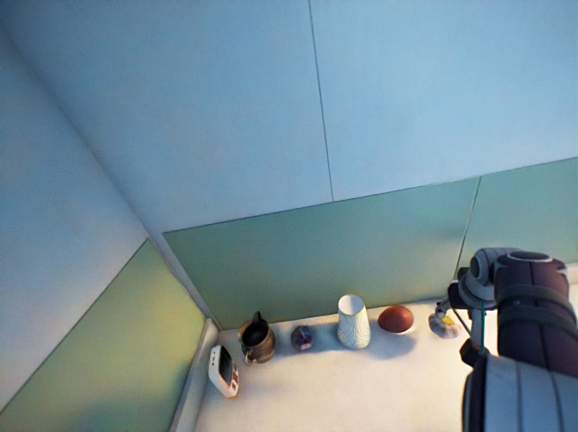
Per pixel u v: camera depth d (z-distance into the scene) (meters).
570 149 0.400
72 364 0.288
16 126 0.280
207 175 0.397
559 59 0.328
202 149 0.373
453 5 0.291
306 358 0.539
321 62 0.316
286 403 0.474
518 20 0.303
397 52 0.314
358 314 0.485
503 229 0.483
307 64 0.316
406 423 0.417
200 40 0.298
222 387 0.453
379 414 0.433
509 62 0.326
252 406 0.480
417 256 0.515
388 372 0.485
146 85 0.322
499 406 0.102
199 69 0.315
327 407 0.456
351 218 0.452
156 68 0.312
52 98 0.325
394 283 0.560
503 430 0.098
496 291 0.209
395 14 0.293
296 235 0.469
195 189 0.410
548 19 0.304
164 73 0.316
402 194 0.428
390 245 0.494
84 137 0.356
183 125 0.352
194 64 0.311
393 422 0.421
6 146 0.267
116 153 0.371
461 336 0.517
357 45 0.308
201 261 0.496
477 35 0.308
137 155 0.373
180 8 0.282
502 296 0.177
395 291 0.577
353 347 0.535
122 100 0.331
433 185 0.421
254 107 0.343
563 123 0.375
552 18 0.304
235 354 0.577
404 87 0.337
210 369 0.438
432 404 0.432
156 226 0.448
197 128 0.355
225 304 0.577
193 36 0.296
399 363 0.495
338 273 0.533
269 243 0.477
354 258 0.510
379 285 0.562
